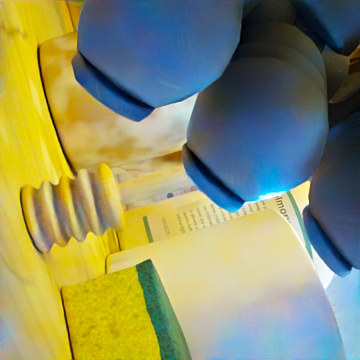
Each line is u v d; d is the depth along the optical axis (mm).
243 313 257
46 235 146
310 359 249
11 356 99
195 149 75
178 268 280
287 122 68
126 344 149
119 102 61
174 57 55
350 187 75
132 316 153
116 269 291
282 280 264
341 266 80
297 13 87
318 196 81
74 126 253
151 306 154
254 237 289
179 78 57
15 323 108
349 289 925
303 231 431
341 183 77
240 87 70
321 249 79
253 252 279
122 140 263
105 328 152
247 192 73
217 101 71
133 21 54
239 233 296
